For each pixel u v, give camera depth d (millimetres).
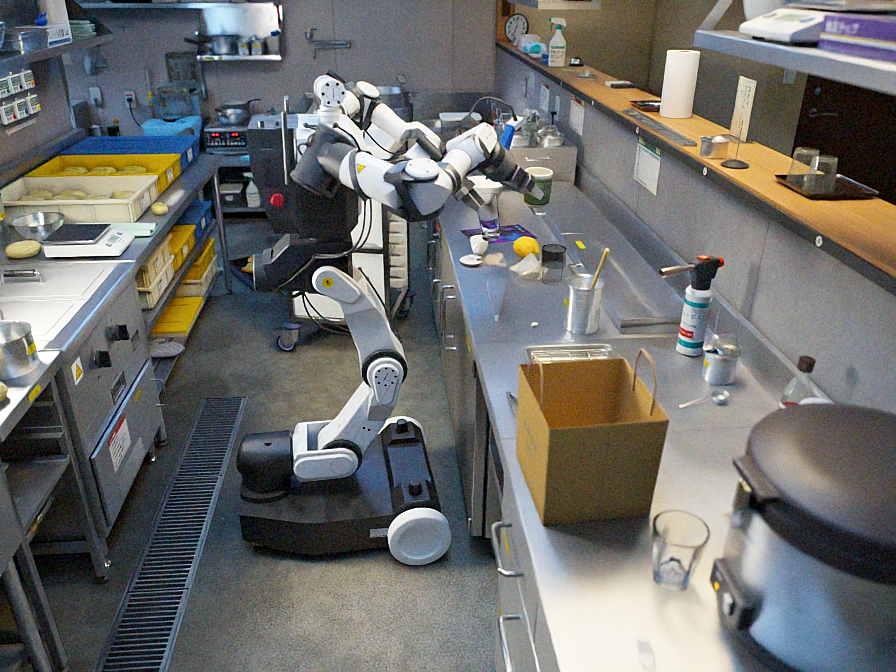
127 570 2290
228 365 3484
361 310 2123
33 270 2282
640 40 5709
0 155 3057
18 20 3238
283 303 4137
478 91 5827
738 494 1003
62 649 1924
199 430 3000
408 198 1635
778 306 1735
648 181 2553
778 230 1724
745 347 1854
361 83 2346
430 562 2323
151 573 2292
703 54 4837
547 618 1136
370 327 2181
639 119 2626
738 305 1933
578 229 2698
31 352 1799
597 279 1929
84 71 5490
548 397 1463
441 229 2951
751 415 1660
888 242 1455
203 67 5428
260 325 3879
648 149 2542
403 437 2592
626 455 1274
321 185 1747
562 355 1855
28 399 1726
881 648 923
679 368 1855
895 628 906
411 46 5630
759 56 1247
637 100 2946
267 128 1838
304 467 2304
